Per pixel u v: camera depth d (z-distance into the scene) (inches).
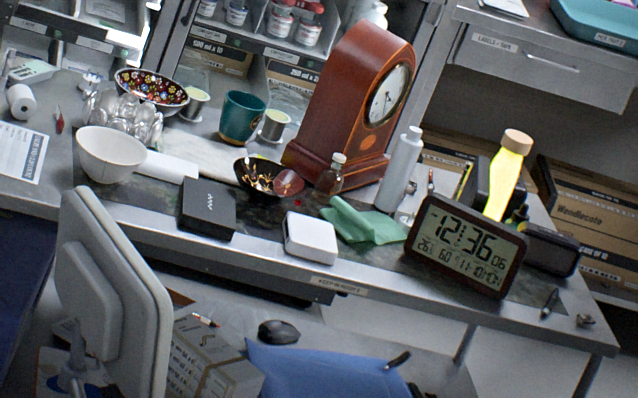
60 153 128.69
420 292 127.48
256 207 131.27
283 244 127.21
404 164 136.70
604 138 217.24
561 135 216.76
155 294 86.42
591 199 201.68
